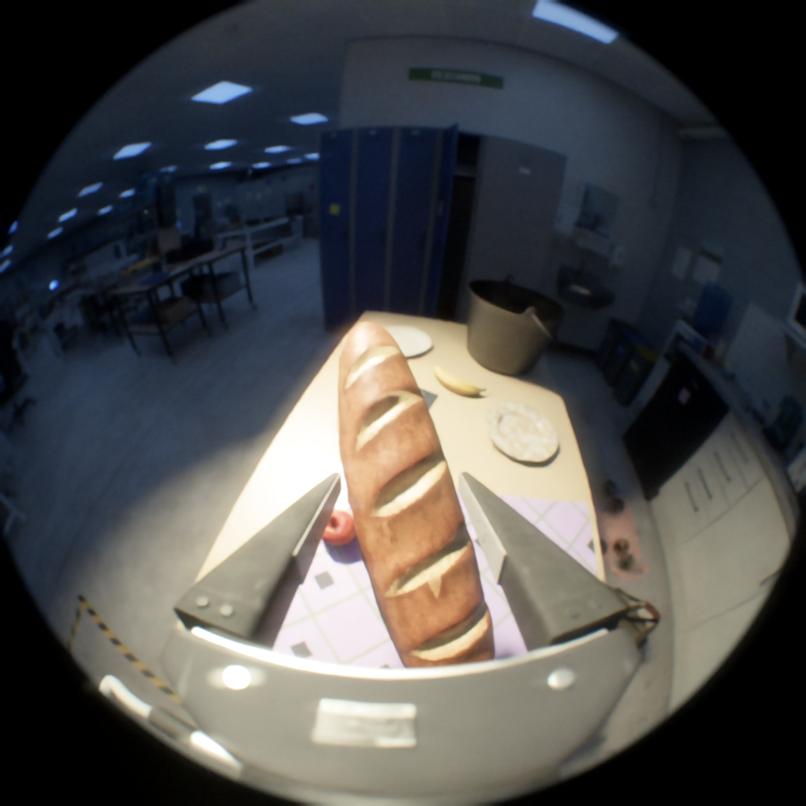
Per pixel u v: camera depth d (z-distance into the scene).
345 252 1.951
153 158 2.478
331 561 0.386
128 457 1.183
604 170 1.339
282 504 0.457
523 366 0.786
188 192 5.704
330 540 0.376
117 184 2.684
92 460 1.067
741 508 0.433
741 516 0.417
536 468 0.556
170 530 0.938
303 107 2.519
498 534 0.096
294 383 1.879
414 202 1.613
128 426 1.370
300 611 0.313
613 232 1.677
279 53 0.906
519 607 0.064
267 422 1.576
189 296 2.377
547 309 0.831
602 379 2.237
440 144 1.296
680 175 0.965
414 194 1.574
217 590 0.056
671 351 1.378
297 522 0.104
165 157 2.775
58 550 0.492
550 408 0.717
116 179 2.359
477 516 0.121
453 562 0.133
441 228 1.562
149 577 0.714
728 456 0.608
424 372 0.804
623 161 1.198
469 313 0.807
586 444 1.585
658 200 1.273
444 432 0.628
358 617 0.318
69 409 1.336
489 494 0.132
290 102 2.227
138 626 0.498
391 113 1.464
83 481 0.925
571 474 0.541
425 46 0.923
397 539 0.137
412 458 0.158
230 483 1.221
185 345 2.231
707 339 1.028
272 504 0.454
